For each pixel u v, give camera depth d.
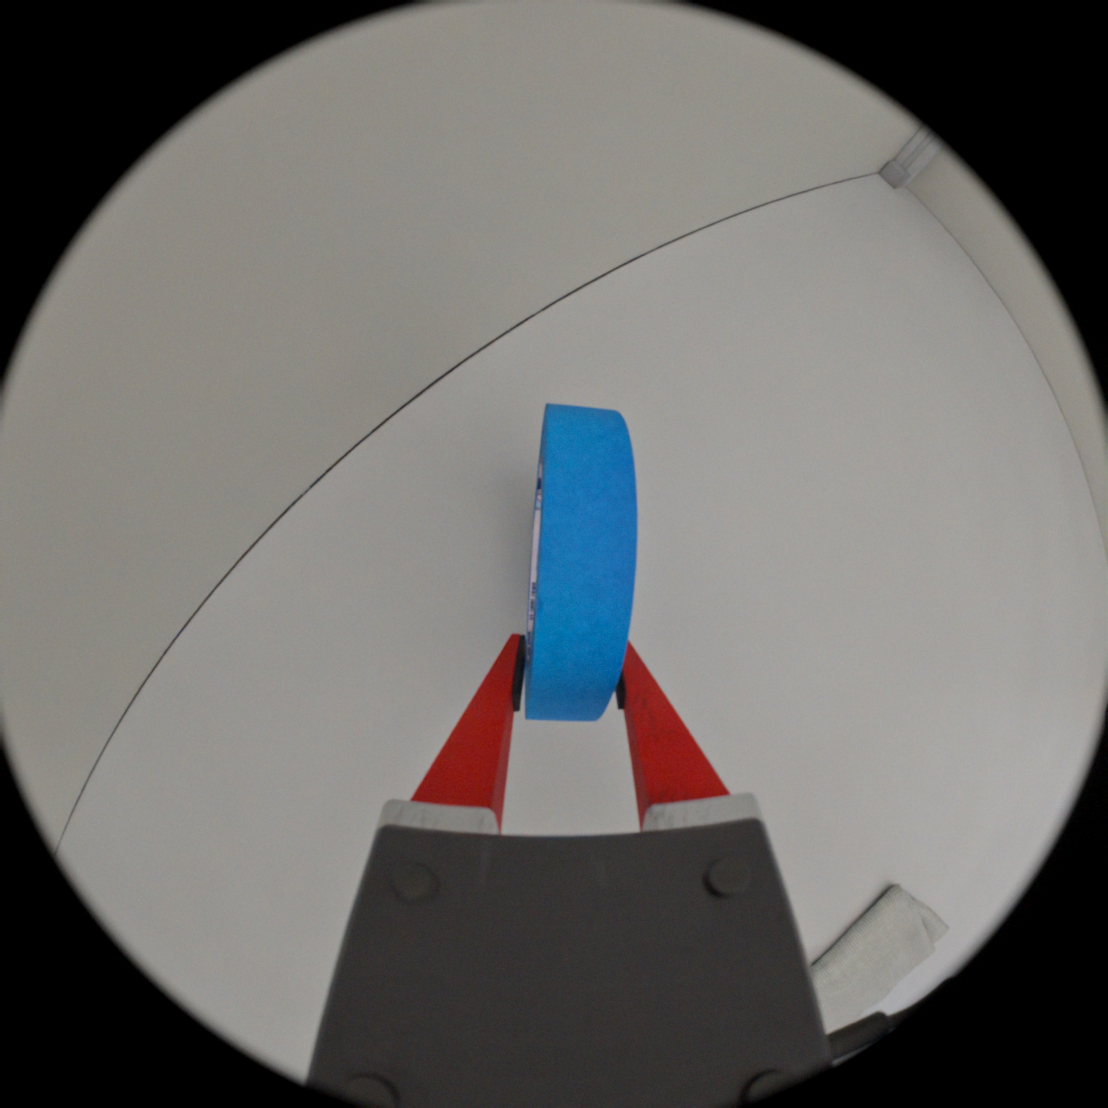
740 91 0.113
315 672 0.212
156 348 0.079
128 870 0.175
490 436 0.231
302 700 0.210
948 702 0.242
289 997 0.178
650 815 0.075
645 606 0.229
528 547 0.227
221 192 0.056
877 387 0.259
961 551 0.254
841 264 0.273
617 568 0.108
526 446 0.232
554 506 0.109
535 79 0.078
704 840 0.051
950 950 0.220
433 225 0.125
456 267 0.157
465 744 0.098
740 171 0.200
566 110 0.099
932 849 0.230
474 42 0.054
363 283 0.129
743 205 0.256
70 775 0.153
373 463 0.225
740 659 0.230
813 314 0.260
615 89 0.095
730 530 0.237
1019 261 0.237
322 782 0.206
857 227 0.285
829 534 0.242
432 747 0.214
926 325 0.278
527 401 0.235
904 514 0.250
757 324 0.253
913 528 0.250
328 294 0.121
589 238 0.198
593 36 0.064
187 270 0.068
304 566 0.217
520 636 0.148
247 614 0.212
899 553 0.247
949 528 0.255
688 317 0.249
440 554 0.224
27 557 0.070
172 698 0.201
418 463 0.227
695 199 0.213
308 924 0.193
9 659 0.073
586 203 0.165
